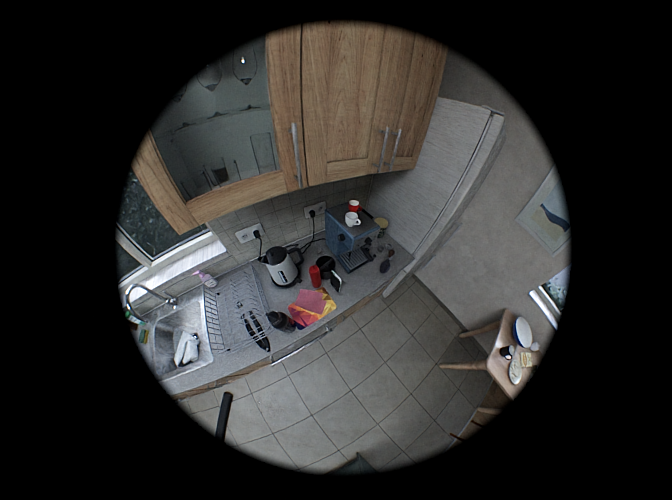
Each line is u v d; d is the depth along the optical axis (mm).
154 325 434
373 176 998
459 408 771
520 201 582
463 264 1177
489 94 403
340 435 708
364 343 1314
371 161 493
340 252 870
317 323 649
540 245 521
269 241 852
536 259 565
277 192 376
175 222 233
